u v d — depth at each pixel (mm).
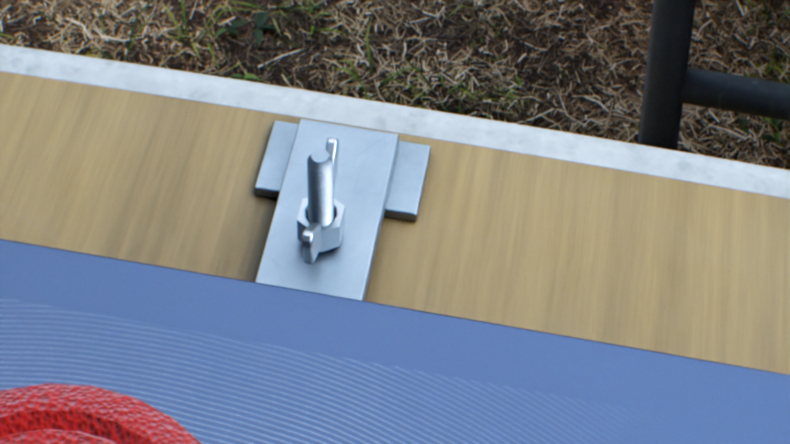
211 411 345
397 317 362
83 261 368
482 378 353
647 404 351
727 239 411
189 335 357
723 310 397
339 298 365
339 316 362
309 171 382
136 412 310
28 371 349
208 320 359
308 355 355
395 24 1726
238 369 352
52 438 305
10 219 404
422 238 406
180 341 356
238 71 1668
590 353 359
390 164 411
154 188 412
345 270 390
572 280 400
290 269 389
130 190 412
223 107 431
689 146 1634
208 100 470
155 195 411
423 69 1653
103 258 369
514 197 416
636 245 408
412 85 1668
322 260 392
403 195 411
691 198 419
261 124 428
